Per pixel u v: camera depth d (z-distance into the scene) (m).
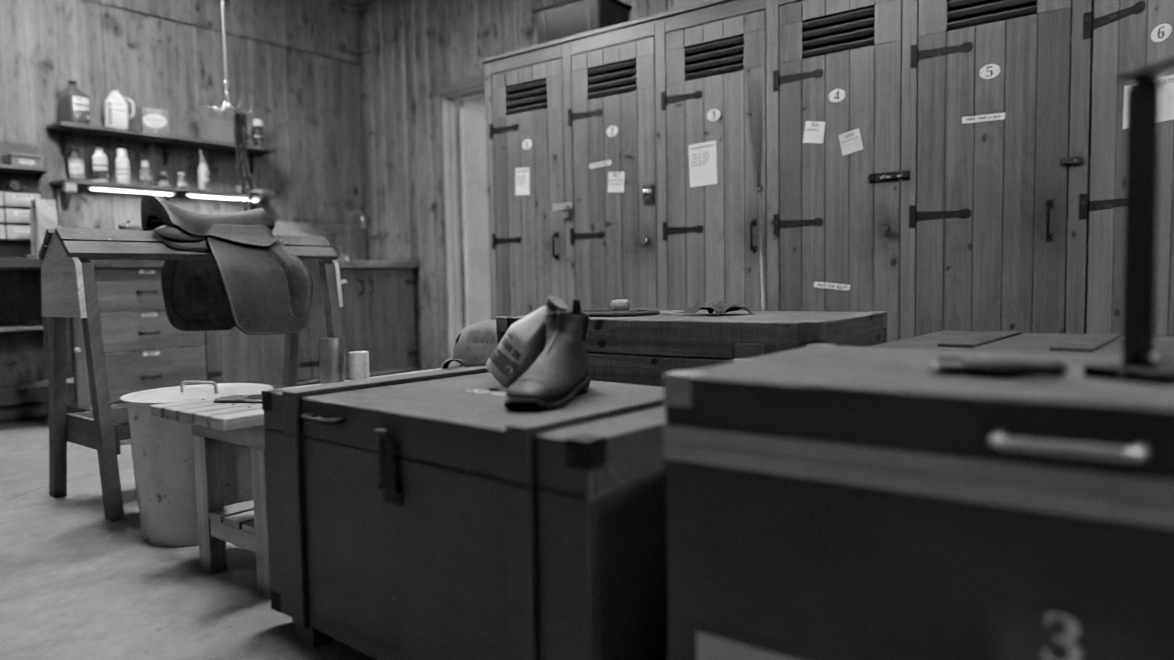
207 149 5.376
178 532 2.305
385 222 6.231
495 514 1.258
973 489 0.840
